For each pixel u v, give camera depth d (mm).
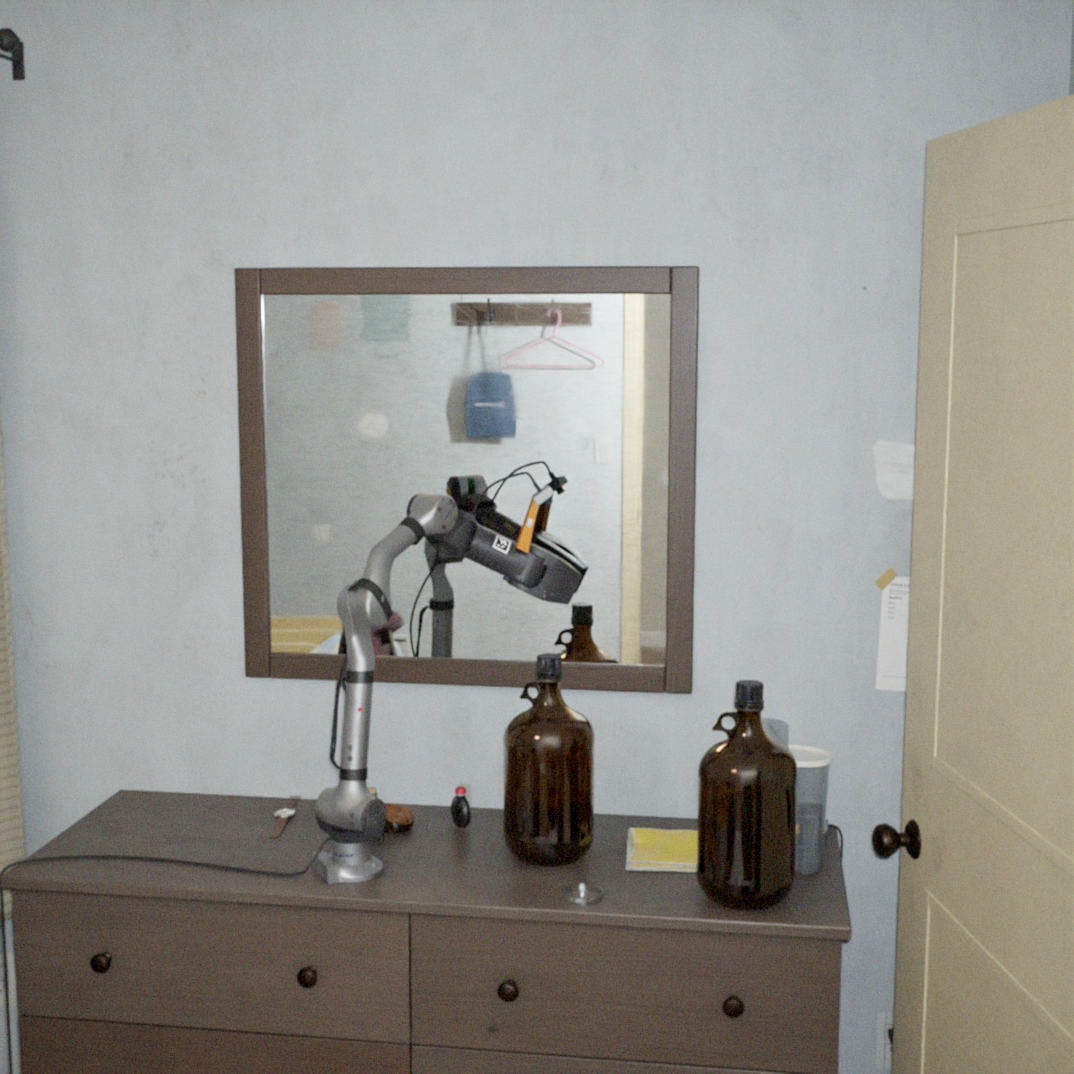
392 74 2704
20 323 2876
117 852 2615
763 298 2661
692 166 2647
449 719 2858
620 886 2461
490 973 2406
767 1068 2359
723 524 2728
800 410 2679
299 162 2752
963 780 2185
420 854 2608
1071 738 1853
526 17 2654
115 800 2898
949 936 2255
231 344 2819
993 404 2069
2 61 2809
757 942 2332
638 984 2371
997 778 2074
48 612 2952
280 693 2902
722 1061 2368
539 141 2681
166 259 2815
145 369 2852
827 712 2748
